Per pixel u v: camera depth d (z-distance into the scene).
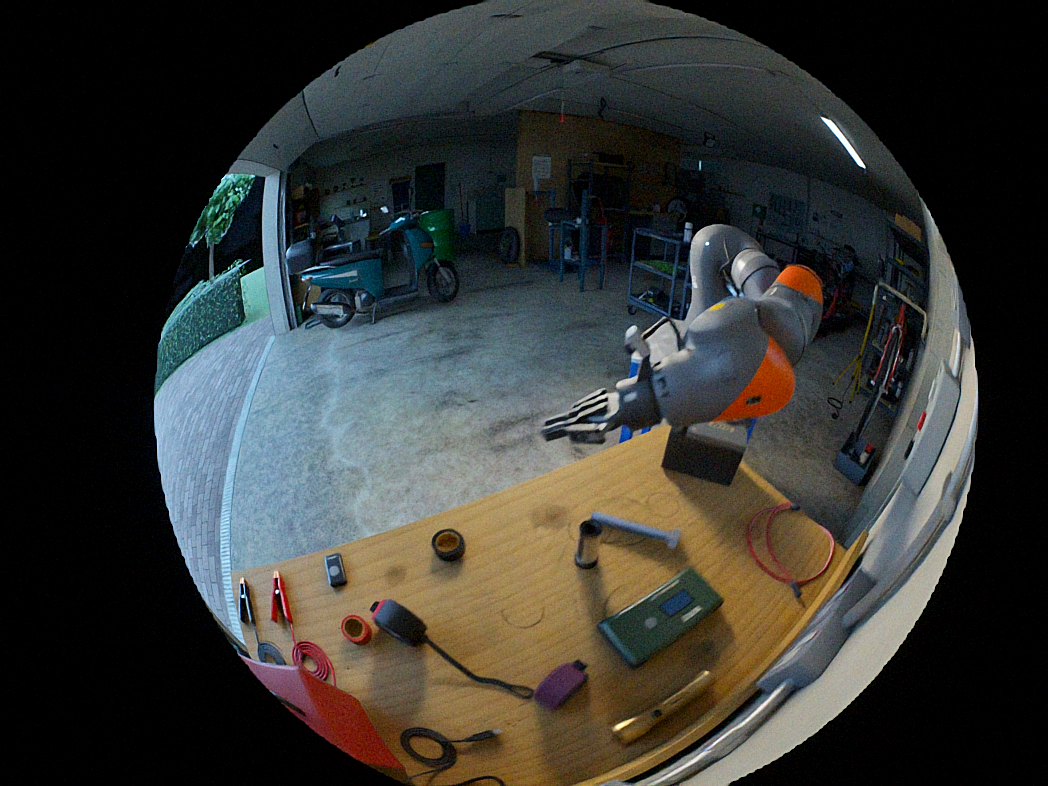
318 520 1.416
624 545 0.569
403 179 6.673
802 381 2.726
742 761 0.097
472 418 2.153
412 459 1.837
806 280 0.595
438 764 0.219
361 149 4.769
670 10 0.420
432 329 3.220
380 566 0.497
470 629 0.432
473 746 0.268
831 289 3.621
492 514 0.613
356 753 0.113
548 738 0.294
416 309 3.675
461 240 7.353
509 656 0.402
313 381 2.447
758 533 0.576
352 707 0.237
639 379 0.506
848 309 4.188
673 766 0.195
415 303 3.841
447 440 1.980
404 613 0.374
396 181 6.622
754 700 0.277
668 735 0.287
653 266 3.290
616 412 0.515
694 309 1.131
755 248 0.850
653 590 0.497
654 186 5.735
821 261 3.710
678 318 3.241
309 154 3.282
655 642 0.394
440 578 0.498
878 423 2.243
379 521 1.481
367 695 0.298
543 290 4.191
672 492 0.667
